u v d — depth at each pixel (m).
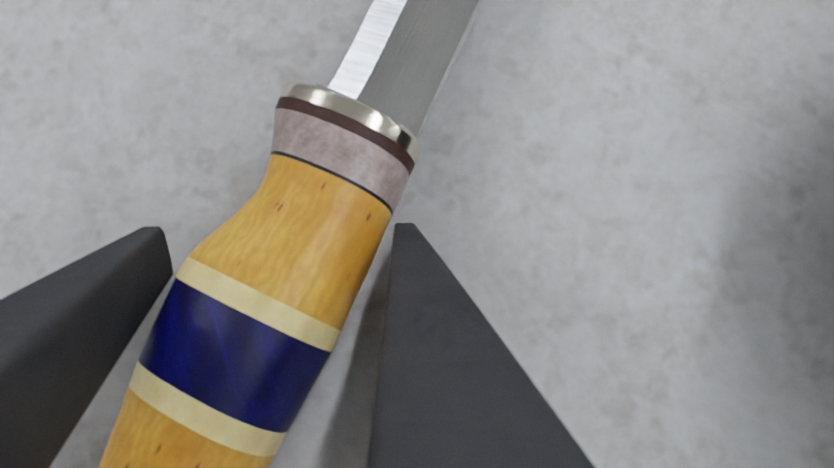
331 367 0.126
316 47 0.145
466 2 0.130
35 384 0.083
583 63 0.142
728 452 0.119
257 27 0.147
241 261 0.108
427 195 0.135
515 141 0.137
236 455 0.102
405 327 0.083
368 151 0.113
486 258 0.131
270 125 0.140
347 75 0.128
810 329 0.125
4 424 0.077
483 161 0.136
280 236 0.109
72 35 0.148
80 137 0.141
